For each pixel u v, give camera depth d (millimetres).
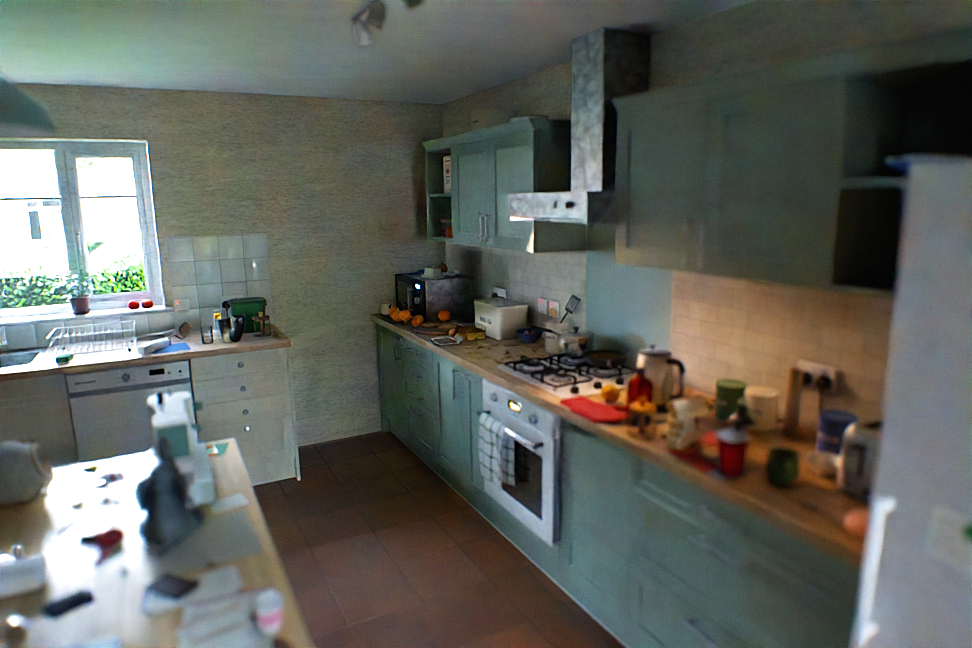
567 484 2498
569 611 2588
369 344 4526
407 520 3358
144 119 3616
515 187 3100
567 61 3134
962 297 1117
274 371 3679
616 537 2261
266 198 4020
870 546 1259
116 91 3524
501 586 2767
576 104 2713
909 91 1717
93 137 3508
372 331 4520
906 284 1203
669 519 1991
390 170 4385
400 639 2433
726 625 1816
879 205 1741
